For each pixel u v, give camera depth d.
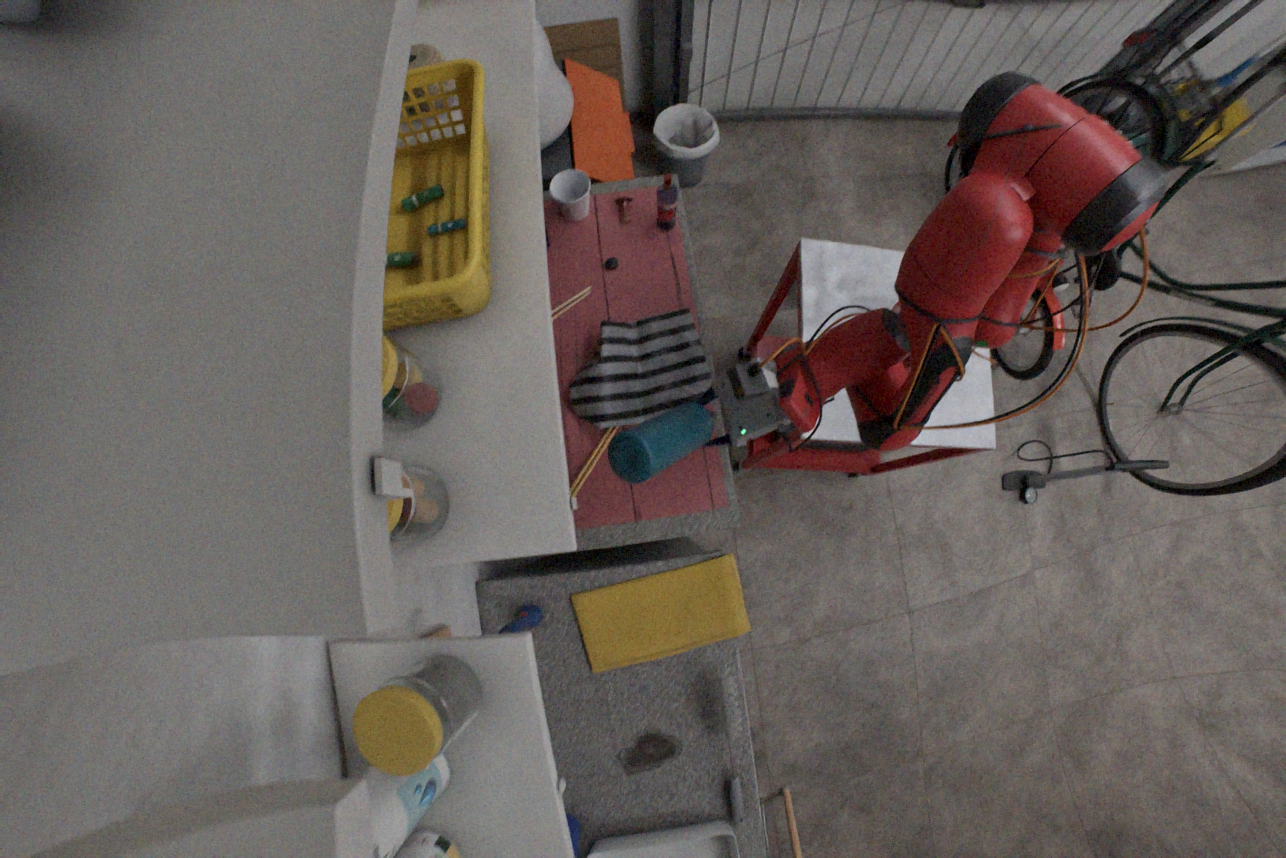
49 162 0.145
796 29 1.676
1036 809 1.487
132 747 0.236
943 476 1.797
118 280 0.135
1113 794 1.503
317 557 0.117
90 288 0.134
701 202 2.044
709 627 0.831
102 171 0.145
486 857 0.355
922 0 1.535
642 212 1.004
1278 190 2.172
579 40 1.616
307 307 0.133
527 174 0.533
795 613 1.681
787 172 2.090
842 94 2.043
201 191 0.143
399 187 0.525
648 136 2.123
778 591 1.699
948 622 1.667
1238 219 2.130
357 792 0.144
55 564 0.114
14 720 0.205
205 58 0.158
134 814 0.236
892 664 1.634
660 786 0.765
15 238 0.138
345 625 0.113
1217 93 2.010
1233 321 1.986
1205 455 1.822
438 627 0.668
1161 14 1.686
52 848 0.144
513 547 0.443
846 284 1.061
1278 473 1.245
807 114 2.124
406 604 0.592
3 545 0.115
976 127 0.417
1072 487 1.786
